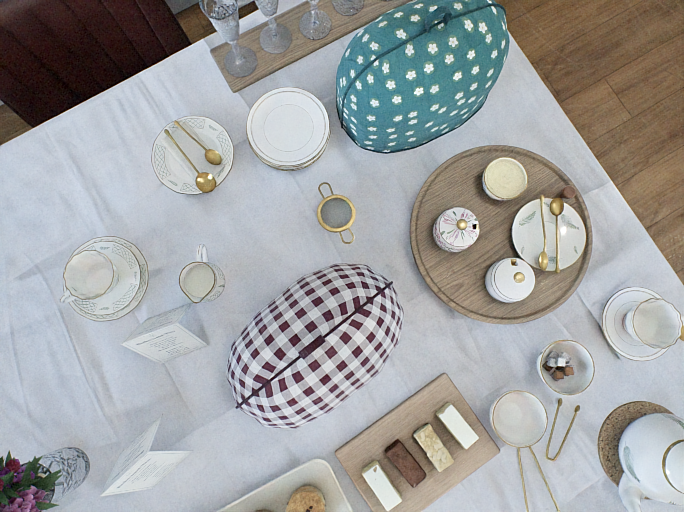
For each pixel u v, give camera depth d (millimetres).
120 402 912
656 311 907
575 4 1859
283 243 957
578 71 1820
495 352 930
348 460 882
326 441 904
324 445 903
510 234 923
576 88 1810
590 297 946
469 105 899
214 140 980
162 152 971
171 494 889
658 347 861
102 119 990
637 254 957
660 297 929
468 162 943
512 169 901
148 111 994
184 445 901
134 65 1282
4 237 955
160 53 1275
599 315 941
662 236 1731
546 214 919
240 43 1003
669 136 1785
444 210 929
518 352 930
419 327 935
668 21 1852
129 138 986
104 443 901
